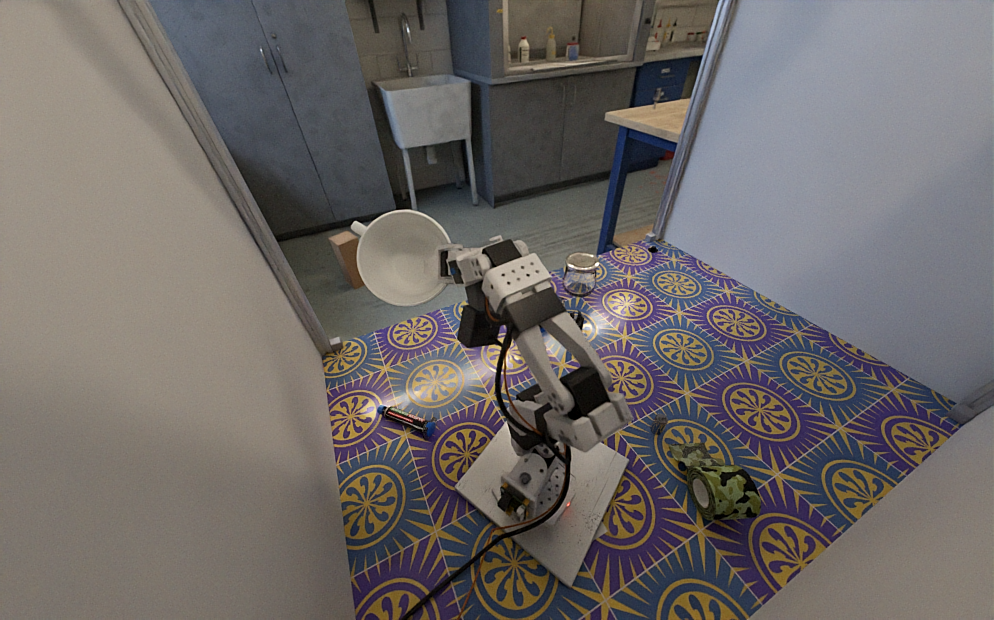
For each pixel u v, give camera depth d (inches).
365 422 20.60
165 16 63.89
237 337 12.17
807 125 21.75
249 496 9.42
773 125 23.36
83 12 9.71
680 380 21.82
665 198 32.29
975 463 11.26
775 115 23.08
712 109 26.56
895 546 9.51
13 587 3.99
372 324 68.80
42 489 4.63
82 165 7.53
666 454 18.29
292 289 21.15
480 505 16.49
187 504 7.09
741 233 27.59
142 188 9.54
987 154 16.17
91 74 9.05
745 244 27.59
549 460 15.48
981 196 16.70
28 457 4.60
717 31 23.89
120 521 5.55
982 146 16.23
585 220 98.10
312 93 79.28
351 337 66.25
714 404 20.41
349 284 79.65
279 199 89.27
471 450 18.96
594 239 89.86
